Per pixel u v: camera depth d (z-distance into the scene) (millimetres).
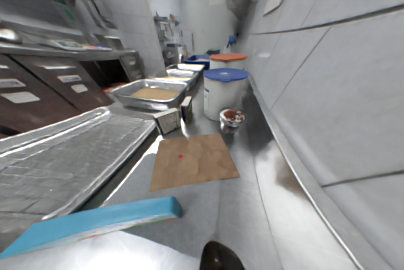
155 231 170
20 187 236
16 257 175
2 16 1541
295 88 199
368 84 119
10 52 1152
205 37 2207
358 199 109
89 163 252
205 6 1981
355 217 111
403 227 95
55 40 1404
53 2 1808
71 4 1944
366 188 106
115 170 229
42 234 121
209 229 170
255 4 877
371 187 104
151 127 373
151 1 3432
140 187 219
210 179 227
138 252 160
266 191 192
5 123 1172
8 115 1163
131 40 2631
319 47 180
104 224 120
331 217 110
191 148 298
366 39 134
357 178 112
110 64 2058
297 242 132
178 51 4201
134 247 164
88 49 1612
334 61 152
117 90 479
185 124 389
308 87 174
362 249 99
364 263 95
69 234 118
